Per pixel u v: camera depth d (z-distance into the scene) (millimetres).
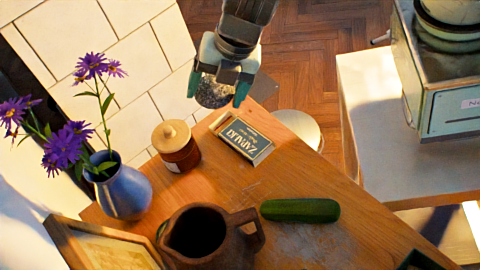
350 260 865
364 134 1089
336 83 2293
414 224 1570
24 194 812
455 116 905
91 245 789
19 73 2814
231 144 1036
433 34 891
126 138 1767
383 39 2284
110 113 1655
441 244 1516
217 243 912
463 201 1003
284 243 908
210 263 738
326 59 2392
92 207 1044
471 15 827
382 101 1130
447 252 1499
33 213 767
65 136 704
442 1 845
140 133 1797
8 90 2253
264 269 888
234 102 881
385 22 2453
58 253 721
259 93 2352
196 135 1098
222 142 1072
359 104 1138
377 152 1056
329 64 2370
